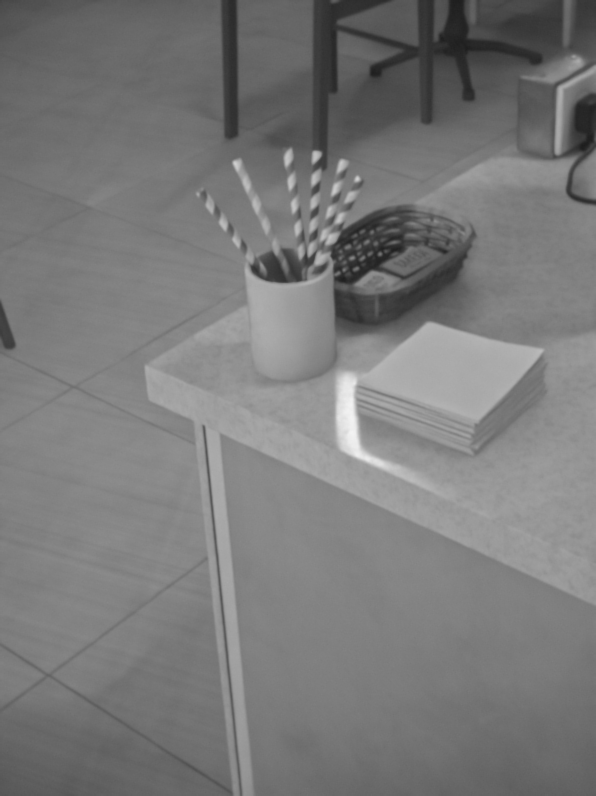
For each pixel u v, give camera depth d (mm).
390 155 3971
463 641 1286
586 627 1177
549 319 1441
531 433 1281
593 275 1510
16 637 2439
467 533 1212
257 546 1427
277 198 3781
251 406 1338
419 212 1549
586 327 1425
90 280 3460
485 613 1250
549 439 1273
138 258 3541
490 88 4331
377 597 1339
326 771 1528
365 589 1345
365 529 1306
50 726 2266
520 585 1206
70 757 2210
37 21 5027
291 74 4502
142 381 3080
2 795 2155
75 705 2301
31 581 2557
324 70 3771
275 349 1352
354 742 1469
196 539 2632
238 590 1484
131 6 5110
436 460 1255
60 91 4475
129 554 2606
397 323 1449
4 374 3130
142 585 2534
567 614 1185
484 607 1248
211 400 1362
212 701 2294
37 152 4101
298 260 1382
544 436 1277
